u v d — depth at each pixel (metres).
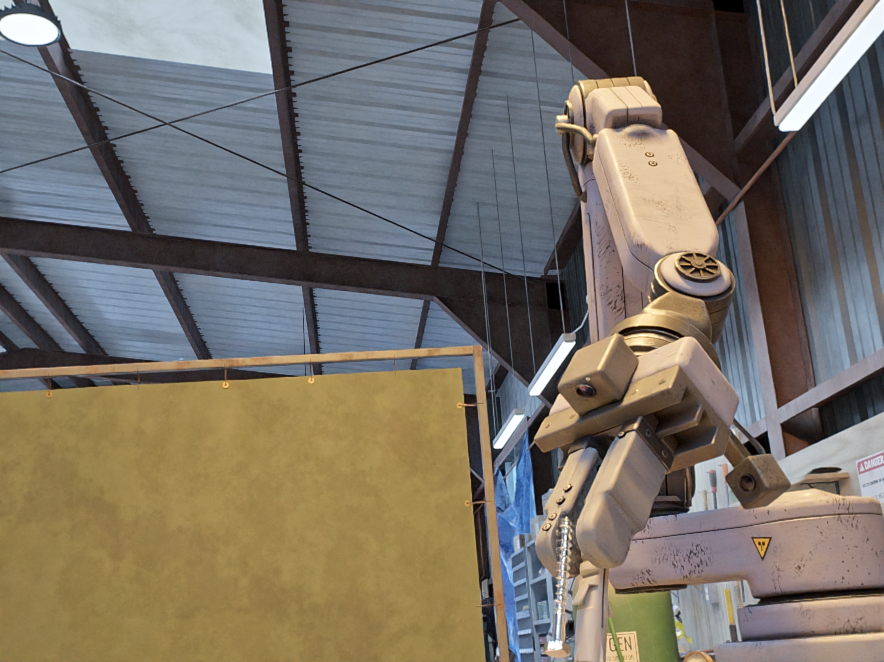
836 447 4.448
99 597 2.900
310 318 12.400
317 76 7.657
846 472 4.353
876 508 0.798
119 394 3.050
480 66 6.925
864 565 0.773
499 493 13.502
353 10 6.820
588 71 5.596
